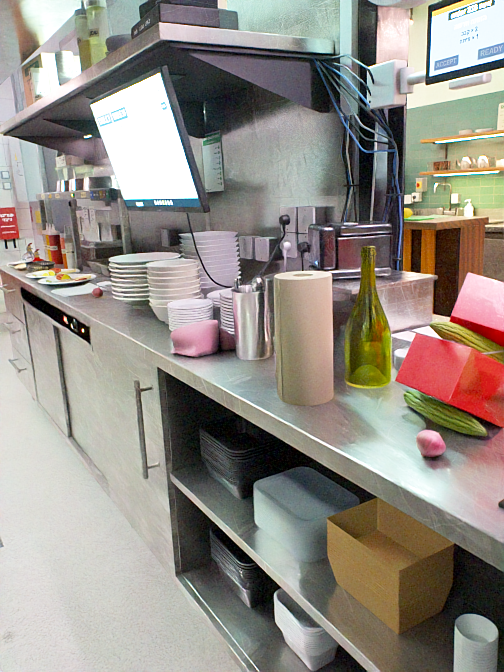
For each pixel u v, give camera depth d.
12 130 3.361
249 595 1.618
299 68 1.774
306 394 1.127
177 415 1.696
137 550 2.243
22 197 5.411
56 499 2.650
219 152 2.484
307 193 2.026
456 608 1.129
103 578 2.093
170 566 1.821
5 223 5.751
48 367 2.966
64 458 3.055
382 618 1.098
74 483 2.786
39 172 5.262
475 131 5.487
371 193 1.746
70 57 2.666
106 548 2.266
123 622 1.877
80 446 2.736
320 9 1.822
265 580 1.612
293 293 1.083
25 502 2.643
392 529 1.213
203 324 1.563
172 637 1.804
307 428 1.029
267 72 1.722
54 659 1.748
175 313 1.706
